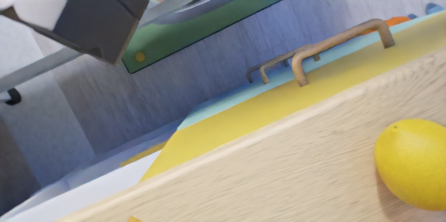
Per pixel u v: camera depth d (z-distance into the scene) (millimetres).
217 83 1084
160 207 217
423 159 168
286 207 221
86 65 1054
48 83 1052
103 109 1074
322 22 1078
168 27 1048
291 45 1082
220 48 1071
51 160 1082
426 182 170
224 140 257
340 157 219
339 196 223
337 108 215
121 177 492
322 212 223
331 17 1078
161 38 1051
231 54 1075
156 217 217
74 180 750
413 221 228
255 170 217
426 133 173
